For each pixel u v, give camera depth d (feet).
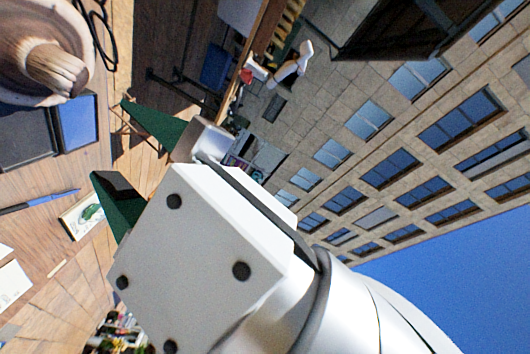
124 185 0.380
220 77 8.659
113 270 0.236
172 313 0.201
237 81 4.971
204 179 0.204
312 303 0.179
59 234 1.089
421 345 0.183
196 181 0.186
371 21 12.853
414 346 0.176
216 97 6.485
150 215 0.204
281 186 32.606
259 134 25.995
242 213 0.192
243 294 0.166
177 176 0.185
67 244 1.219
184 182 0.182
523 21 15.699
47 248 1.048
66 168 0.893
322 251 0.258
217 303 0.177
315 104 22.327
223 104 4.947
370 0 15.868
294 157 28.027
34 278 1.069
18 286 0.969
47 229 0.974
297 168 29.415
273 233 0.199
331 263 0.216
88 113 0.804
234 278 0.168
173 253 0.195
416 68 19.179
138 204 0.368
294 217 0.320
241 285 0.166
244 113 24.119
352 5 16.198
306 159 28.030
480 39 17.130
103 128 1.001
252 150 42.114
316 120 23.676
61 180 0.900
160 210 0.197
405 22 8.829
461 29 5.732
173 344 0.200
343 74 19.854
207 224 0.175
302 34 17.940
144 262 0.213
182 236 0.188
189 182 0.181
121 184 0.377
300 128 24.682
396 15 9.527
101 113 0.933
